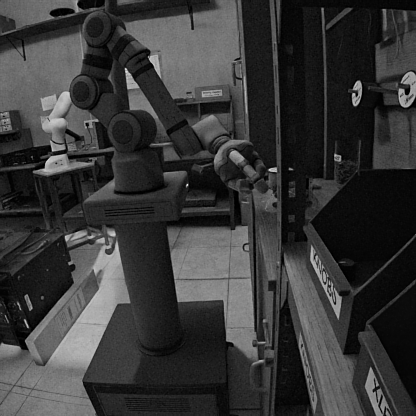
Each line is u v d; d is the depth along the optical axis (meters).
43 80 3.219
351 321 0.217
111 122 0.810
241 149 0.707
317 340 0.251
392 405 0.123
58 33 3.023
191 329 1.148
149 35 2.974
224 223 3.003
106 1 0.888
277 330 0.473
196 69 3.059
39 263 1.496
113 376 0.932
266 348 0.608
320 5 0.334
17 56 3.139
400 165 0.838
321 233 0.353
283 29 0.354
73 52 3.088
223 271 2.126
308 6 0.336
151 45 3.009
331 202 0.339
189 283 2.010
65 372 1.292
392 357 0.187
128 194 0.845
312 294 0.317
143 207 0.822
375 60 0.923
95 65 0.785
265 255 0.584
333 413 0.180
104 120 0.833
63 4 2.907
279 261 0.432
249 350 1.387
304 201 0.428
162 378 0.920
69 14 2.638
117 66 0.950
